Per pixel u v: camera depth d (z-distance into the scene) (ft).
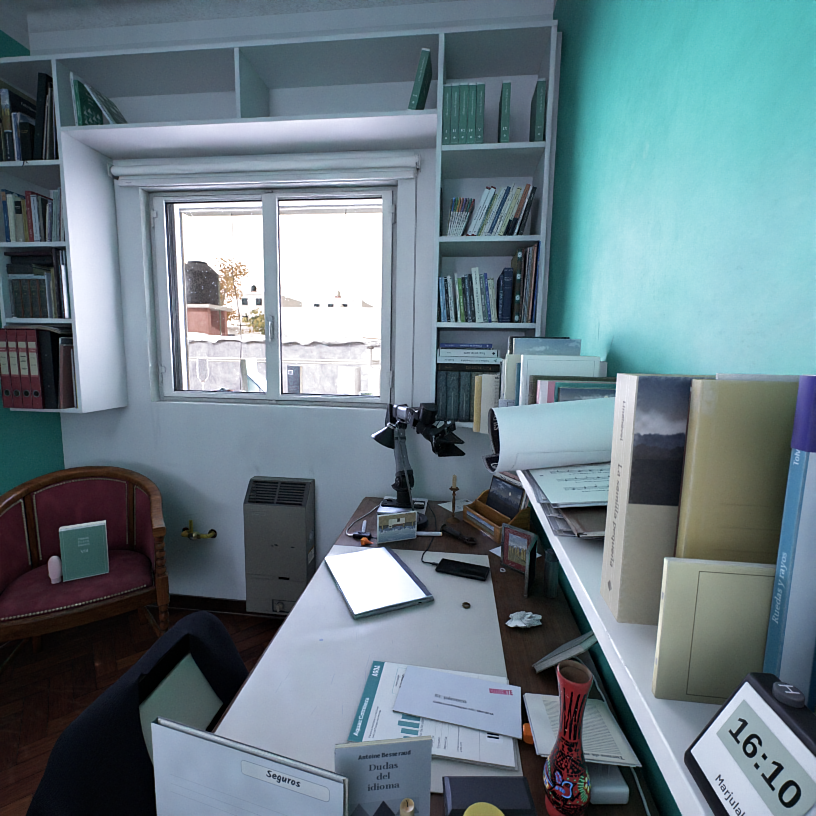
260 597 6.990
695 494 0.920
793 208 1.491
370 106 6.287
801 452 0.743
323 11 6.218
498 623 3.565
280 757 1.776
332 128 5.749
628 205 2.981
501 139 5.336
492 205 5.500
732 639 0.824
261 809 1.812
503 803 1.892
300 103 6.397
